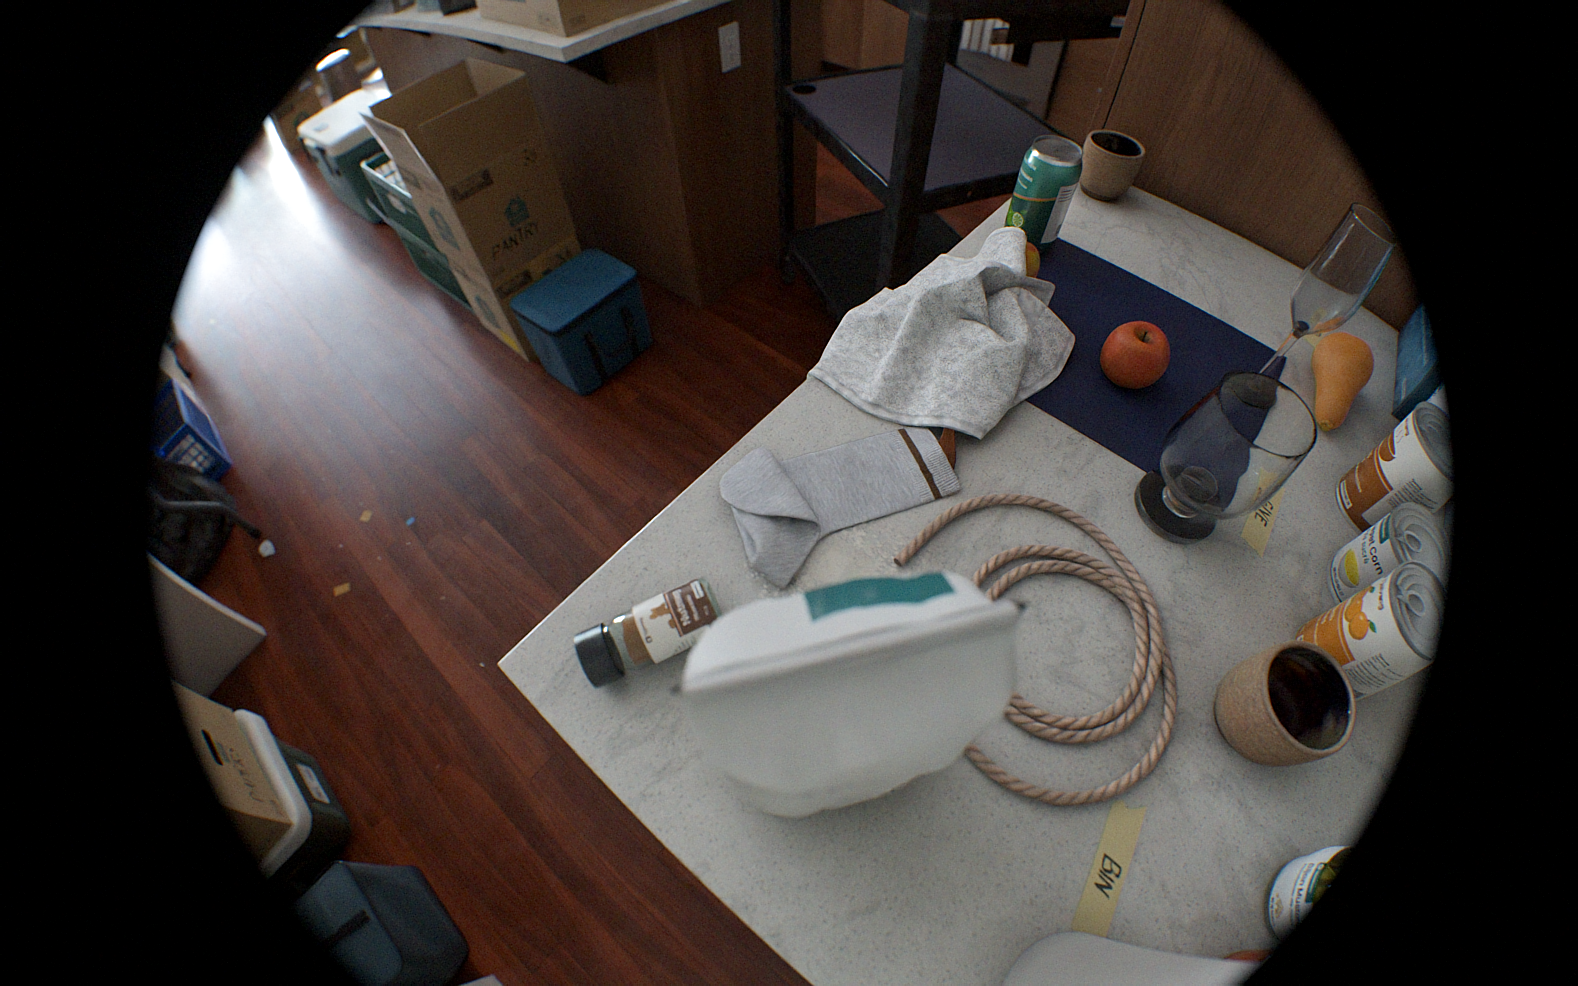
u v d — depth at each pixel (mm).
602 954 1010
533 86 1683
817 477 491
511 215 1488
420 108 1380
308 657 1310
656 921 1045
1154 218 718
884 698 207
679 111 1422
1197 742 376
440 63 1942
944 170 1222
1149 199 744
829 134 1305
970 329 514
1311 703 356
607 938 1026
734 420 1703
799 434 521
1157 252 676
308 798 1011
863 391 541
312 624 1356
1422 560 362
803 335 1895
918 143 1045
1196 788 360
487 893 1059
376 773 1173
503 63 1693
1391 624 312
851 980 309
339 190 2315
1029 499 474
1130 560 453
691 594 392
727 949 1021
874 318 562
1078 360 569
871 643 200
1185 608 430
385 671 1299
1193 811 352
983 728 215
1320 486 491
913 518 474
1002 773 363
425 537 1495
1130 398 543
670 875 1090
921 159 1078
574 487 1579
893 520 473
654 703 396
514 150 1387
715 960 1010
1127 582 423
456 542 1487
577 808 1154
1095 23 1015
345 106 2156
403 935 850
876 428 525
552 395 1759
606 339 1683
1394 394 557
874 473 495
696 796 364
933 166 1230
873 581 239
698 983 988
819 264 1786
